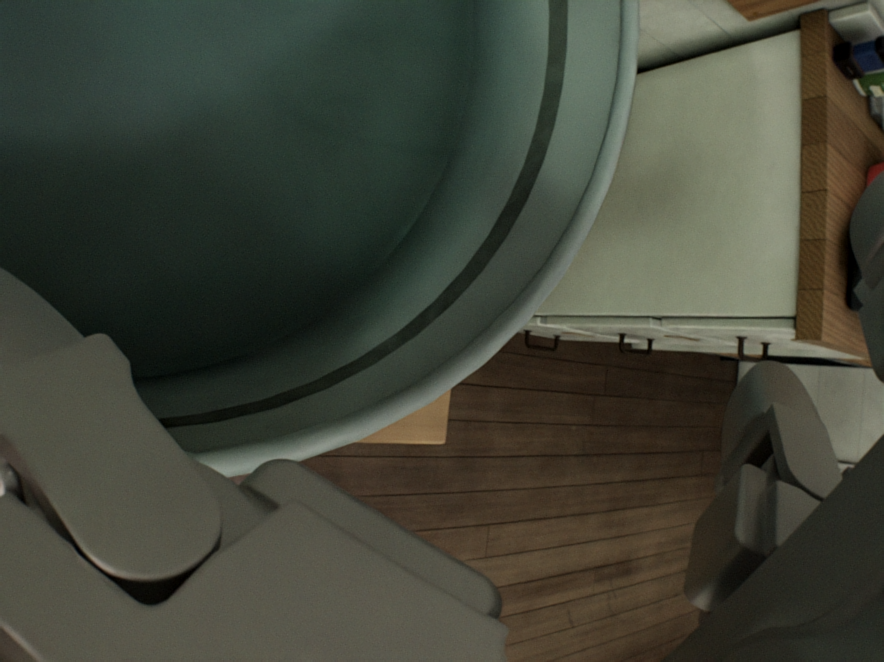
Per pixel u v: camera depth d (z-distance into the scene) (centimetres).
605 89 33.3
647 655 216.1
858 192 92.9
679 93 106.4
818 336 82.9
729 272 95.8
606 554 199.2
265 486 5.4
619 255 112.5
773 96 93.0
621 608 205.3
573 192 31.8
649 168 109.7
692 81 104.6
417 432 43.5
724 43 101.8
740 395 15.7
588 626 194.7
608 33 33.9
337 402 24.9
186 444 20.9
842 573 5.2
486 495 167.1
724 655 6.1
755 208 93.6
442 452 158.2
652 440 213.5
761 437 14.1
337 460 140.3
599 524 196.5
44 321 6.1
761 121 94.2
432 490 156.3
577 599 191.0
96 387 5.4
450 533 159.8
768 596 6.6
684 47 105.3
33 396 5.1
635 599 210.1
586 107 33.9
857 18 84.5
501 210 34.5
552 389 182.2
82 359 5.6
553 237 30.6
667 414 218.9
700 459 233.8
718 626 7.6
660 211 107.0
